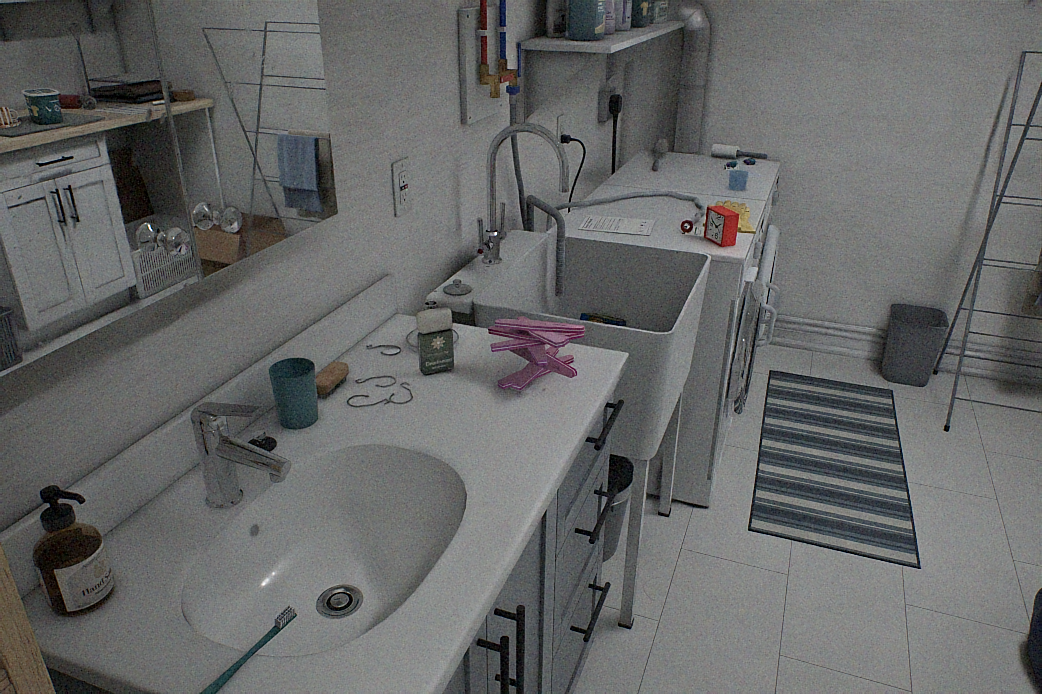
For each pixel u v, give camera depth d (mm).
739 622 2056
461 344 1587
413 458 1254
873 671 1917
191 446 1181
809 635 2018
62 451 990
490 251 1995
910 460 2733
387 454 1268
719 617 2071
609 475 2342
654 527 2399
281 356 1354
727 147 3122
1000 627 2048
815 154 3181
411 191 1735
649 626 2042
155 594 958
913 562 2260
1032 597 2146
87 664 863
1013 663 1942
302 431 1290
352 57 1440
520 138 2304
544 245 2204
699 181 2819
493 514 1101
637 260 2166
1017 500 2533
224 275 1216
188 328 1162
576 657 1736
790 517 2442
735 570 2232
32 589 959
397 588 1154
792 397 3116
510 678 1127
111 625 913
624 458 2288
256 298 1297
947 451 2785
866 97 3030
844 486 2587
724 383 2269
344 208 1497
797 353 3475
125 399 1072
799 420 2958
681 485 2467
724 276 2137
